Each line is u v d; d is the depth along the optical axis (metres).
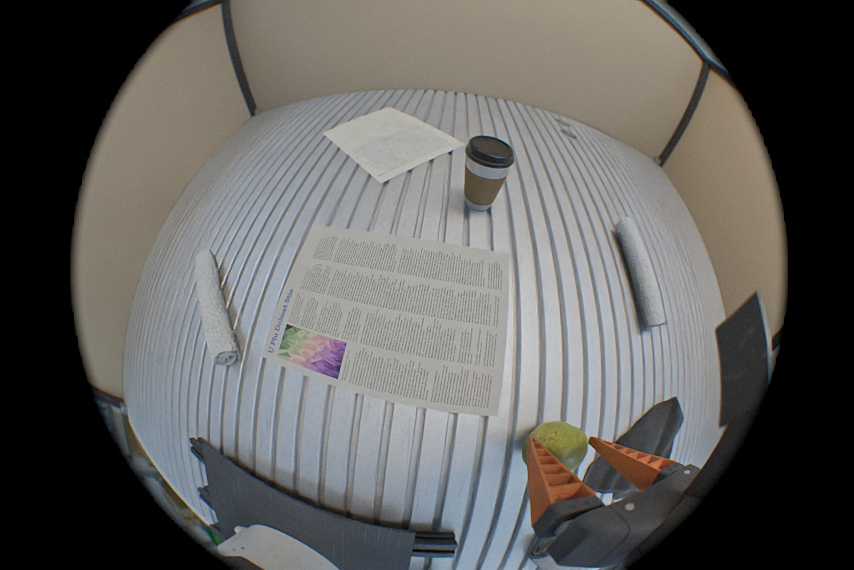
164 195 0.323
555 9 0.240
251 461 0.150
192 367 0.194
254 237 0.309
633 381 0.210
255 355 0.223
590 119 0.567
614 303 0.268
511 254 0.316
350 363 0.230
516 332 0.263
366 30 0.402
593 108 0.522
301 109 0.574
